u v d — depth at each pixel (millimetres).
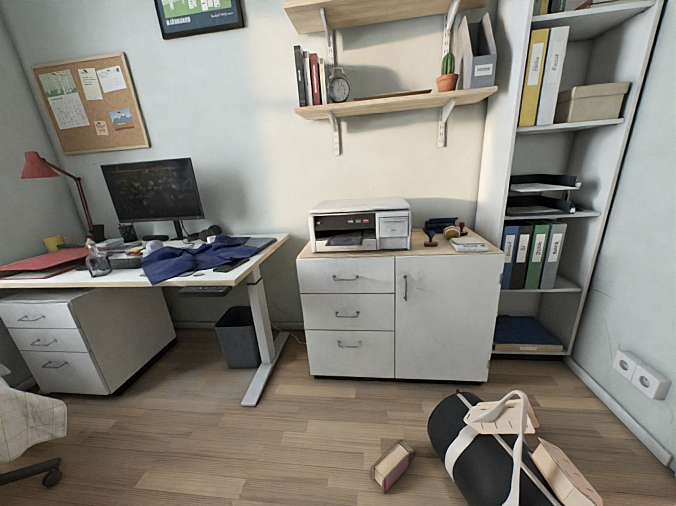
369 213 1128
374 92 1337
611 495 856
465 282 1082
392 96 1133
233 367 1526
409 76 1296
